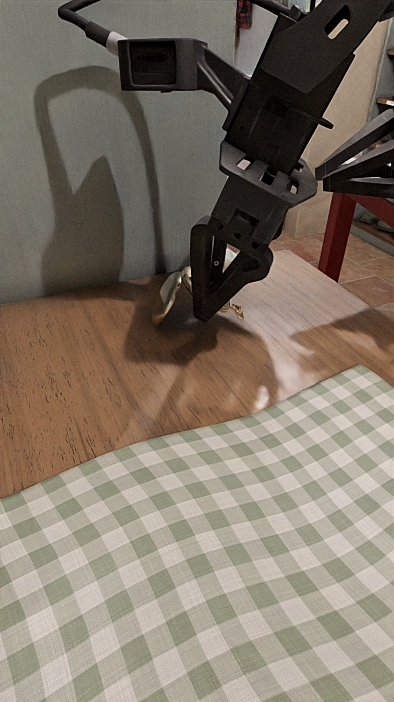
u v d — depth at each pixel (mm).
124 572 194
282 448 252
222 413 275
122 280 412
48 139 322
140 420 268
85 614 180
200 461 243
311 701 159
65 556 199
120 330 344
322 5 219
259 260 269
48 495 223
